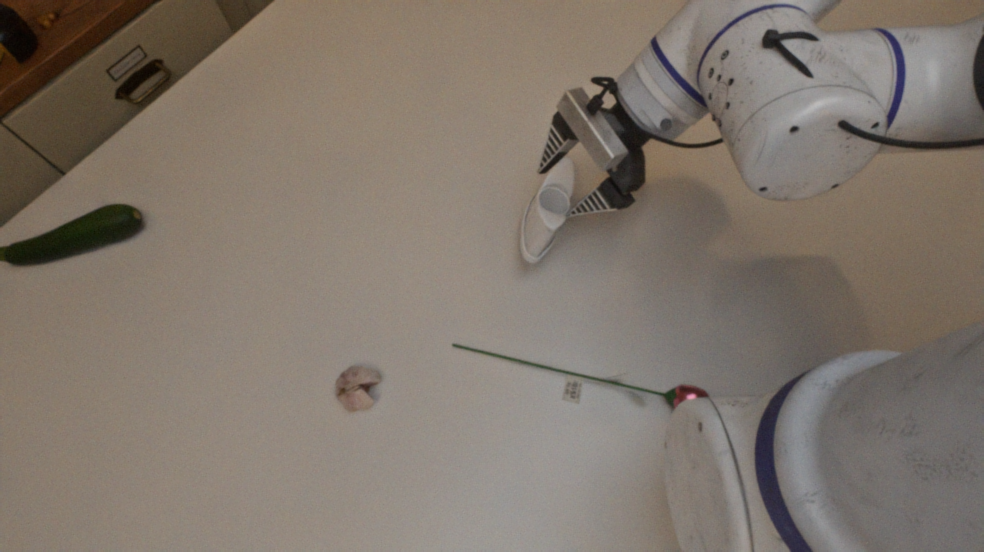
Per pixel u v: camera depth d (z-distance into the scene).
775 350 0.707
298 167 0.847
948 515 0.229
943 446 0.225
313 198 0.822
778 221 0.788
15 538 0.633
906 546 0.260
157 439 0.676
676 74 0.525
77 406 0.696
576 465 0.652
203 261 0.781
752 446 0.368
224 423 0.683
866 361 0.341
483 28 0.967
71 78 0.928
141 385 0.706
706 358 0.704
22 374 0.716
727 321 0.725
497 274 0.762
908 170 0.819
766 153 0.400
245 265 0.776
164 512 0.641
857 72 0.404
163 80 1.028
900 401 0.256
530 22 0.971
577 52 0.938
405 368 0.707
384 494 0.643
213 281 0.767
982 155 0.828
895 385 0.265
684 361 0.703
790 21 0.434
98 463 0.666
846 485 0.287
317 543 0.623
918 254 0.760
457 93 0.905
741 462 0.374
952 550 0.235
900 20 0.950
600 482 0.643
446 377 0.701
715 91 0.460
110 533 0.633
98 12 0.926
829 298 0.736
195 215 0.814
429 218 0.803
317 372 0.708
